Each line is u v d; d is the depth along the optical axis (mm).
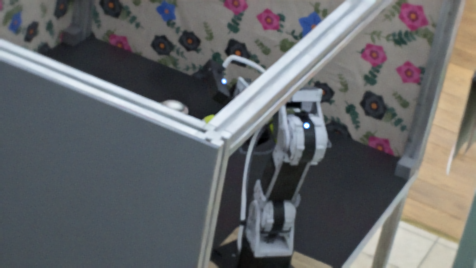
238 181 2993
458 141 3592
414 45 3037
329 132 3230
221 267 2698
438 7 2967
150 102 1848
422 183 4433
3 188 1993
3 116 1929
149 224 1891
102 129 1854
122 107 1825
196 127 1818
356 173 3097
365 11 2199
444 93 4977
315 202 2971
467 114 3557
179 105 2913
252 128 1883
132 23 3368
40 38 3285
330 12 3098
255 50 3237
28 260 2036
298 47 2050
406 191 3125
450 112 4865
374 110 3160
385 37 3062
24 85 1884
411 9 3000
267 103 1903
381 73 3108
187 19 3287
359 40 3096
